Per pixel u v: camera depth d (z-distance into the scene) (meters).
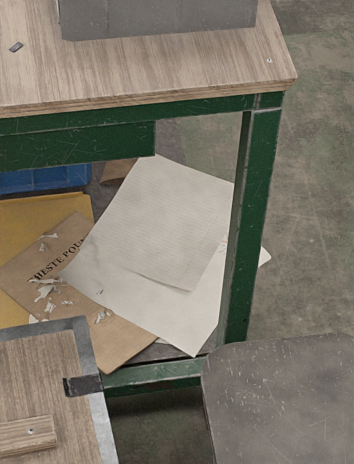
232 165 2.366
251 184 1.483
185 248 1.989
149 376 1.826
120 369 1.833
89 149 1.442
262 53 1.360
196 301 1.912
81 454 1.407
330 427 1.387
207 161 2.371
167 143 2.159
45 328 1.526
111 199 2.062
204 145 2.401
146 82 1.319
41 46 1.353
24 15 1.389
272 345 1.471
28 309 1.886
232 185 2.093
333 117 2.471
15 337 1.514
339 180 2.350
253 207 1.520
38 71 1.325
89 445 1.415
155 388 1.837
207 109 1.361
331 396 1.416
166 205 2.053
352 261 2.211
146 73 1.329
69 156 1.445
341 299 2.150
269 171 1.469
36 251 1.967
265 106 1.375
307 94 2.515
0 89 1.302
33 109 1.296
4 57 1.338
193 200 2.064
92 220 2.026
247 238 1.570
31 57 1.340
